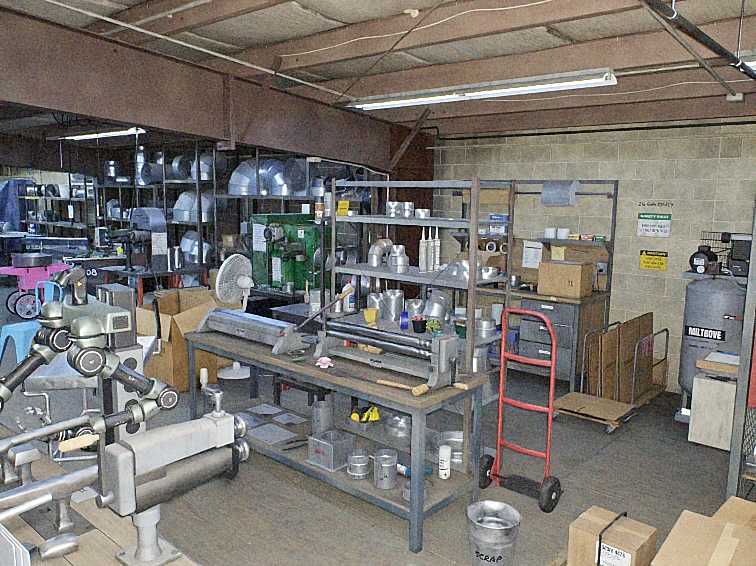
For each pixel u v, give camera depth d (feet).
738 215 17.514
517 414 17.046
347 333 12.053
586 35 13.253
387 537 10.876
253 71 16.869
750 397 10.551
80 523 5.801
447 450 11.578
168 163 36.096
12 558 1.654
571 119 20.410
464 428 12.432
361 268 14.187
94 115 14.309
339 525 11.244
